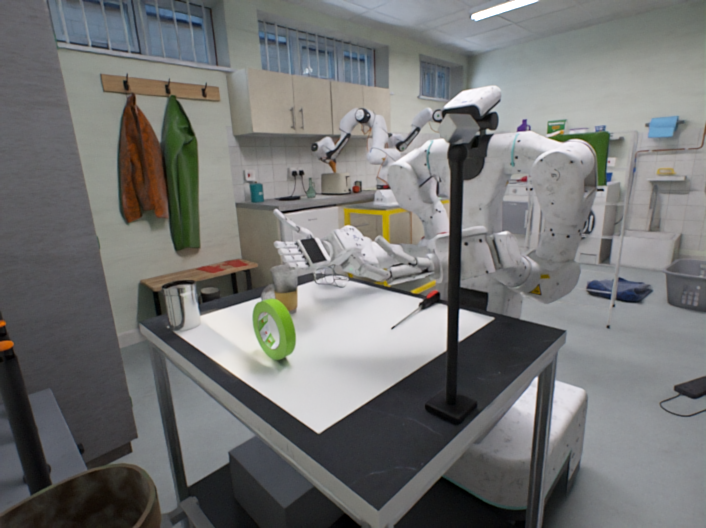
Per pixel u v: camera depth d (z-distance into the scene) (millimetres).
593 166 929
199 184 2941
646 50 3956
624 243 4000
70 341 1466
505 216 4689
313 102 3201
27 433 777
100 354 1543
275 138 3346
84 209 1435
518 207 4558
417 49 4495
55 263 1398
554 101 4626
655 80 3954
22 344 1367
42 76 1299
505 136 971
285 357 804
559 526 1266
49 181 1352
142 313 2790
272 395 673
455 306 565
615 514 1300
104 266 2578
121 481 395
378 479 486
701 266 3948
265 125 2922
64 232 1403
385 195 2747
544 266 979
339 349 828
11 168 1279
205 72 2852
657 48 3896
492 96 962
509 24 4060
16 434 769
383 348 823
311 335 903
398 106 4409
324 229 3064
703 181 3854
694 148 3812
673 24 3782
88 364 1519
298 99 3094
